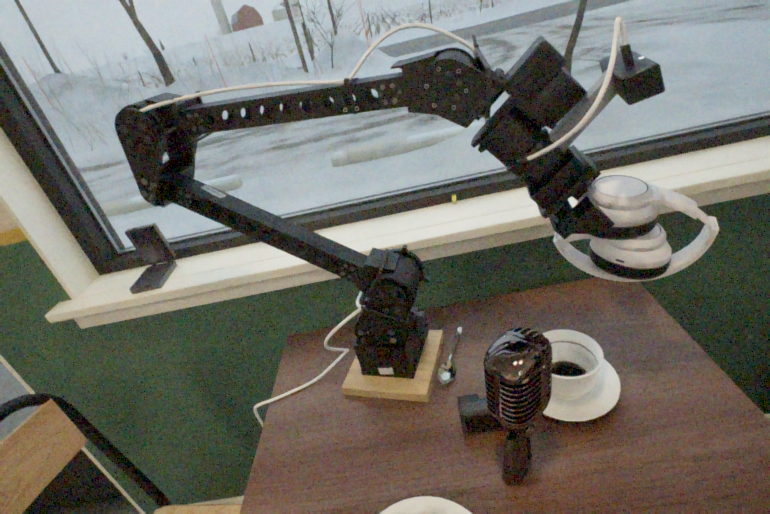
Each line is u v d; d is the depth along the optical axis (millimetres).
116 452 857
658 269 482
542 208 470
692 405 549
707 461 488
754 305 970
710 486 466
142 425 1119
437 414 621
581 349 611
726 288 943
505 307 789
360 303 938
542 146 456
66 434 787
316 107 494
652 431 531
